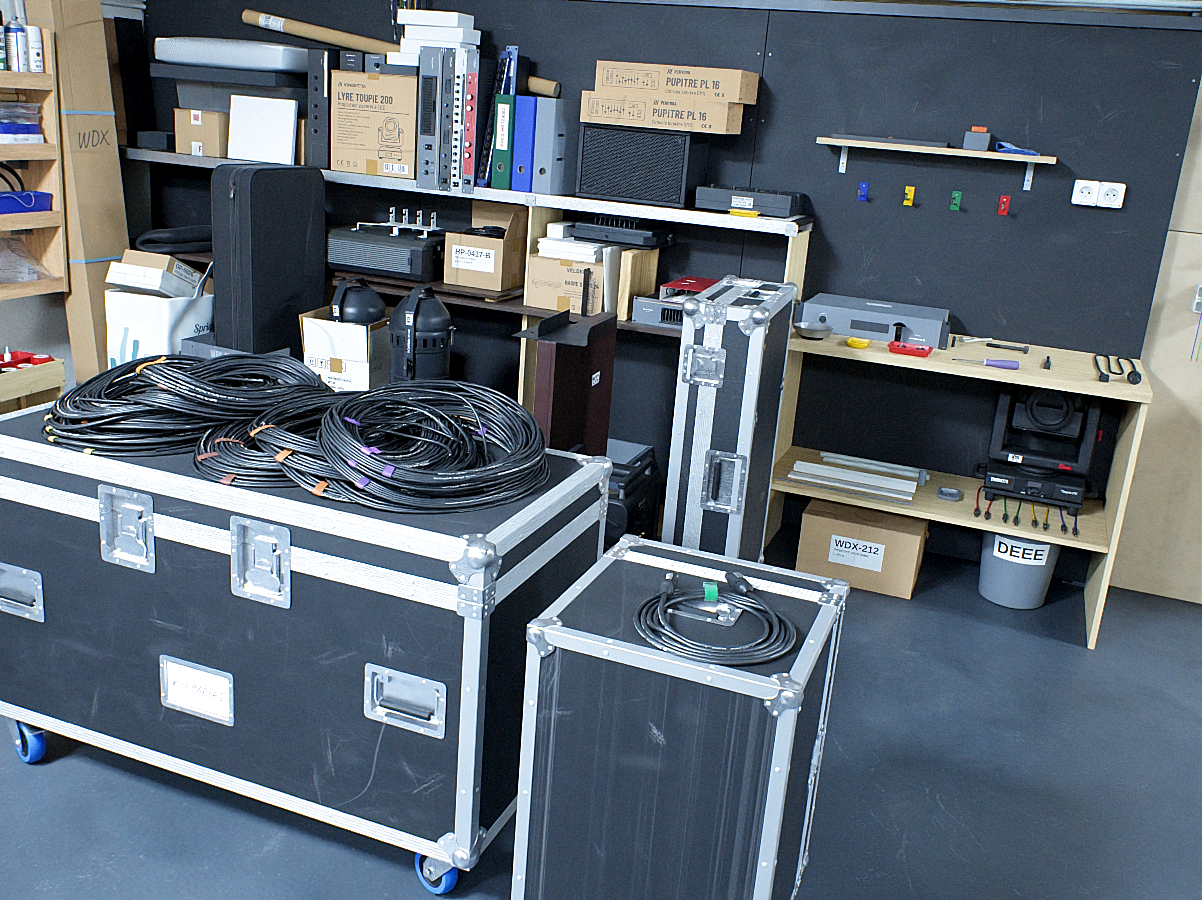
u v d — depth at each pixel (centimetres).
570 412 335.3
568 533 218.6
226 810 231.4
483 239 401.7
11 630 228.5
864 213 378.9
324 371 383.4
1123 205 350.0
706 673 159.1
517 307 393.1
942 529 394.8
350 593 195.0
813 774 193.7
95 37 423.1
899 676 310.7
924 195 370.6
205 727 215.3
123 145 458.2
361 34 430.8
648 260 404.7
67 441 215.0
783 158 384.3
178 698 216.5
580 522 224.3
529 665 169.6
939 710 294.2
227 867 214.8
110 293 404.5
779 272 394.1
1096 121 347.2
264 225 381.7
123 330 408.4
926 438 389.3
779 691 155.5
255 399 225.3
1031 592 358.5
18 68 395.5
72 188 420.4
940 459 389.2
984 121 358.7
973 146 350.6
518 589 199.6
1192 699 311.1
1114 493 341.8
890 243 378.1
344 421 209.5
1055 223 358.2
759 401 286.4
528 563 201.6
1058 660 327.9
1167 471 370.9
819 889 222.0
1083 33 342.8
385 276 411.9
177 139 438.3
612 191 383.0
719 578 190.6
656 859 169.9
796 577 193.9
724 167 392.4
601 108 373.1
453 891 213.2
